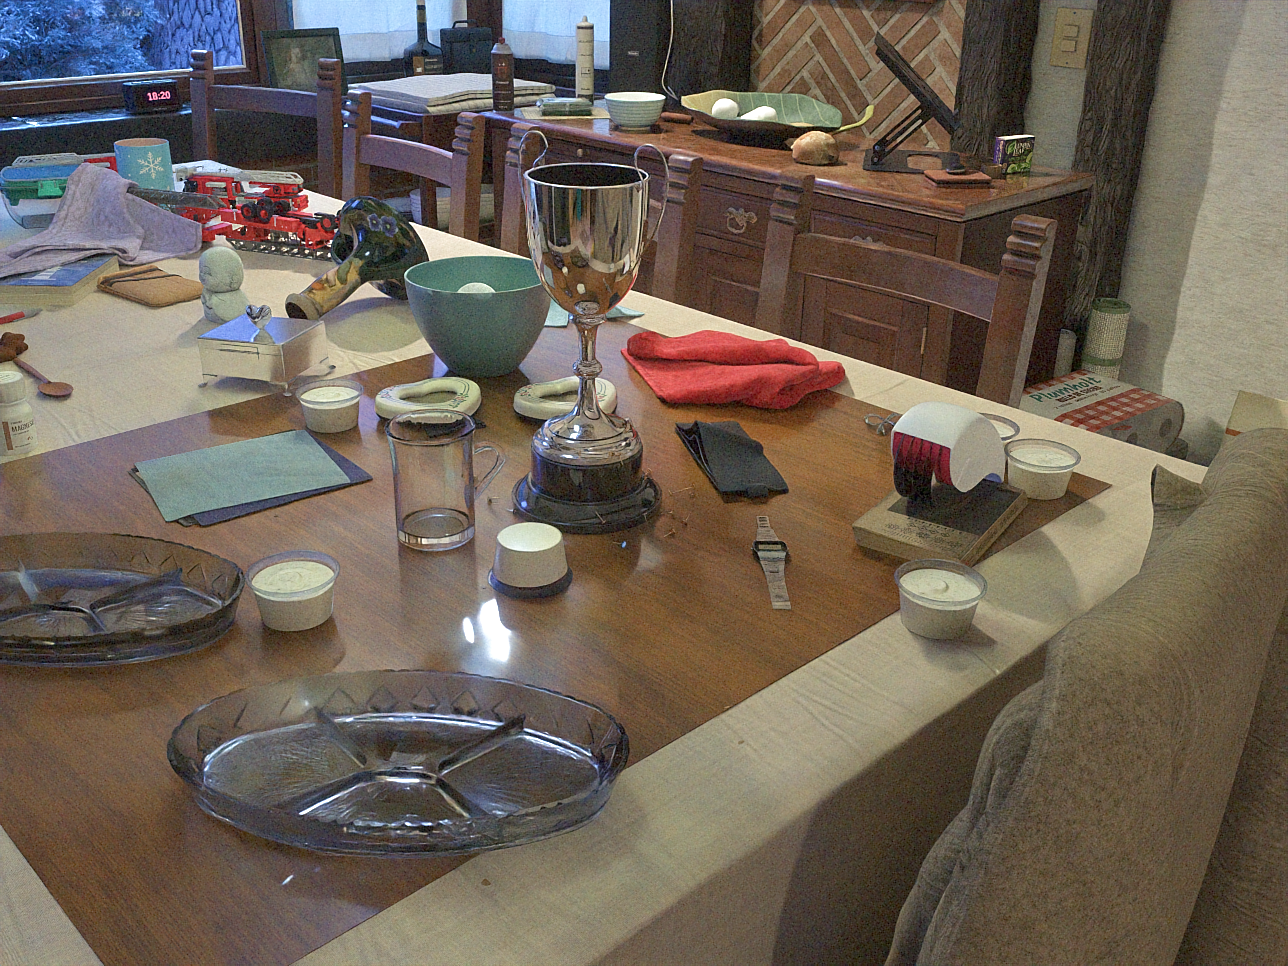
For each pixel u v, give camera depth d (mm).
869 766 857
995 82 2850
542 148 3170
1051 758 557
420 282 1570
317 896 733
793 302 1860
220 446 1326
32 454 1310
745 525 1186
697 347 1561
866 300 2568
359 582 1073
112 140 3390
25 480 1248
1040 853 560
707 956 785
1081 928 579
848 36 3222
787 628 1017
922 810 944
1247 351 2725
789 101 2990
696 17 3411
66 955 690
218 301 1709
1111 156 2747
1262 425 2635
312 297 1686
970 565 1113
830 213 2574
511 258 1606
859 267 1773
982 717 969
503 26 4206
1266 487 816
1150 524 1202
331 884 743
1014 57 2824
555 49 4045
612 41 3295
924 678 952
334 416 1364
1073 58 2819
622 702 918
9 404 1288
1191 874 856
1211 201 2693
